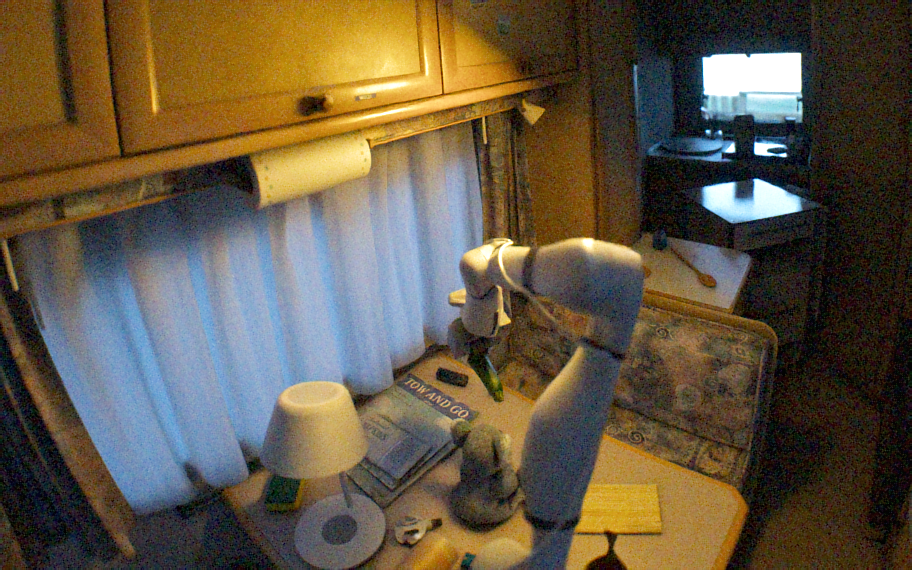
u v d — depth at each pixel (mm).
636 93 1752
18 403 511
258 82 715
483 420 1083
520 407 1120
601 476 883
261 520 778
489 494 796
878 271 1648
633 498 809
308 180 787
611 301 518
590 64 1517
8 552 465
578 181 1551
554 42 1403
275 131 728
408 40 959
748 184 2135
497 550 480
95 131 531
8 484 487
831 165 1940
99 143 535
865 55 1712
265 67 724
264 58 723
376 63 896
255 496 841
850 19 1782
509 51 1228
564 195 1594
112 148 547
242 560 864
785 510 1212
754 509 1253
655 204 2783
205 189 744
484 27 1148
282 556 696
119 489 643
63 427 591
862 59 1731
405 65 952
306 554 695
